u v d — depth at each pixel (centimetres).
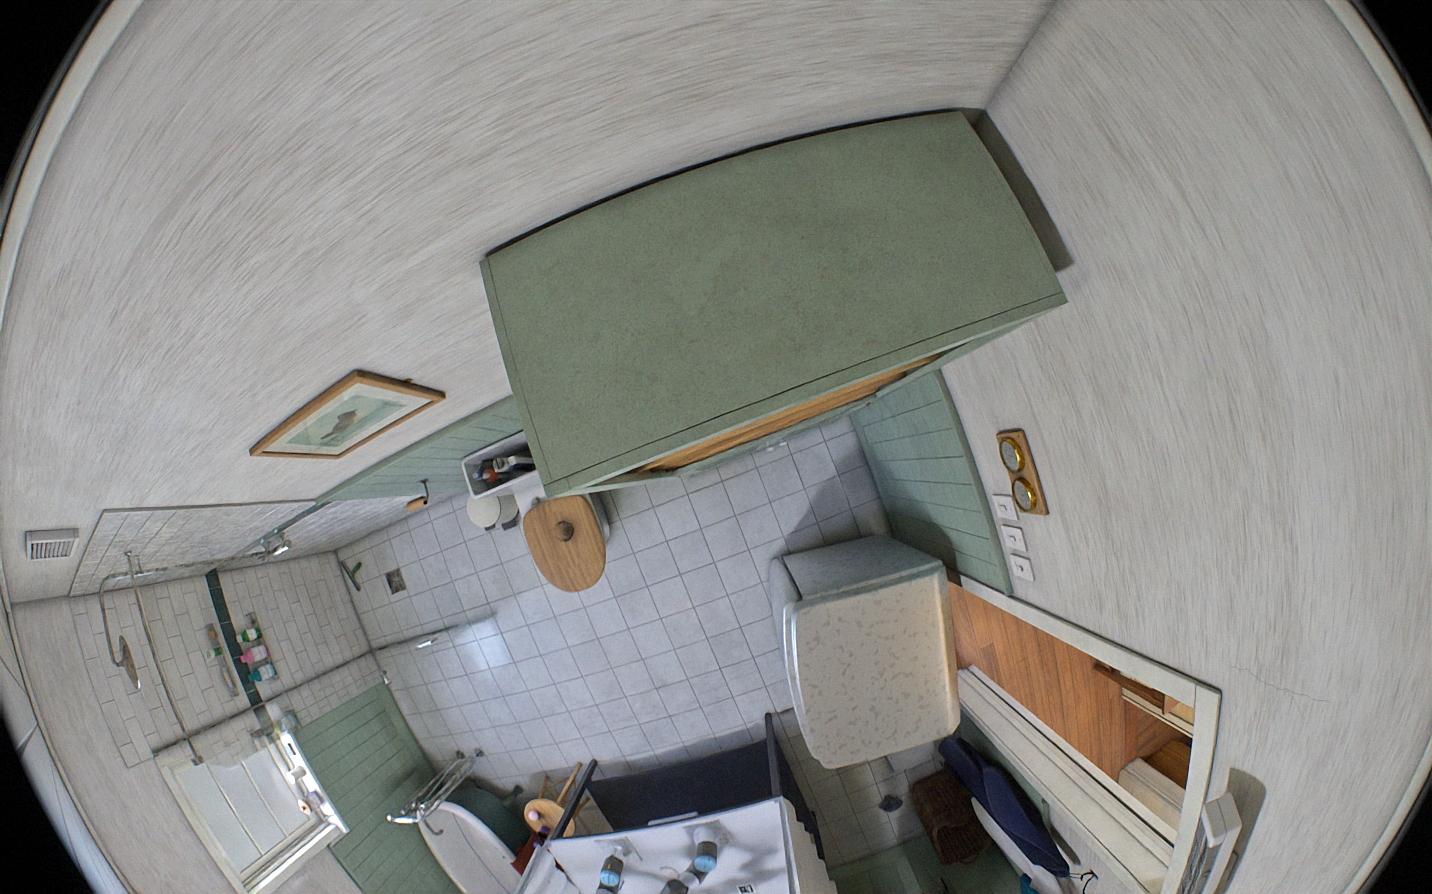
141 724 64.2
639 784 234.6
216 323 41.2
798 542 261.3
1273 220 25.7
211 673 125.1
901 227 66.2
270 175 29.2
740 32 42.1
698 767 234.6
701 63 45.9
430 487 214.2
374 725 229.6
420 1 22.5
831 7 40.3
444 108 36.8
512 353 66.4
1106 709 252.7
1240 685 44.3
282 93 21.7
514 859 198.7
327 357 69.4
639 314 66.3
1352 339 18.9
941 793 230.2
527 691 260.3
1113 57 36.1
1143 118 38.2
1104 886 85.5
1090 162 52.8
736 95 53.9
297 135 27.5
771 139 66.9
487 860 232.8
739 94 53.9
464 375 111.1
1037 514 109.0
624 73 43.6
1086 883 92.0
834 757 161.6
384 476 158.2
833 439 263.0
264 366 58.5
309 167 32.4
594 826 254.8
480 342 98.0
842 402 175.5
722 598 260.8
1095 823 101.5
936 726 161.3
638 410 65.8
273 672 165.2
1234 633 47.0
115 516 50.1
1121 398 68.8
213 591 147.9
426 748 259.3
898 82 58.1
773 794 177.5
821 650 163.4
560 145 51.9
